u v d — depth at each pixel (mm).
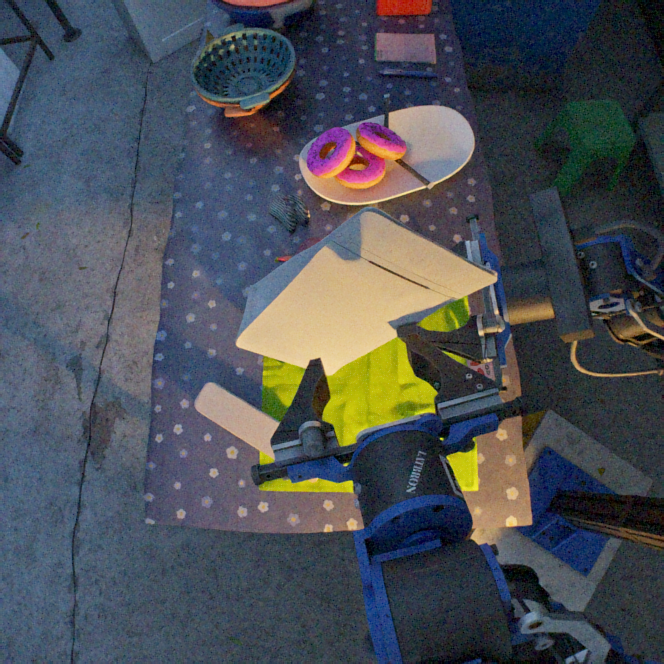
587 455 968
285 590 1352
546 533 912
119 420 1547
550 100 1837
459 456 717
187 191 901
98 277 1721
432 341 415
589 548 899
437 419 252
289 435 283
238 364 787
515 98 1849
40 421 1564
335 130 806
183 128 1911
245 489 725
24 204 1864
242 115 857
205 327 811
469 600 164
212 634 1321
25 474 1508
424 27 1003
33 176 1908
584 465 962
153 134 1916
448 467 233
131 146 1906
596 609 1261
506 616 160
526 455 980
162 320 821
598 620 1250
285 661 1285
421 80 950
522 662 192
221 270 842
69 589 1383
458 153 854
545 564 907
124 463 1501
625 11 1987
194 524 713
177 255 858
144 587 1375
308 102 949
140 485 1476
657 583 1266
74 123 1984
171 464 744
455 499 212
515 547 923
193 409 769
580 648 233
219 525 711
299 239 849
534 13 1485
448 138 869
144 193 1821
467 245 423
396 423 256
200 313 820
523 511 684
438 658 159
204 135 942
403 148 826
